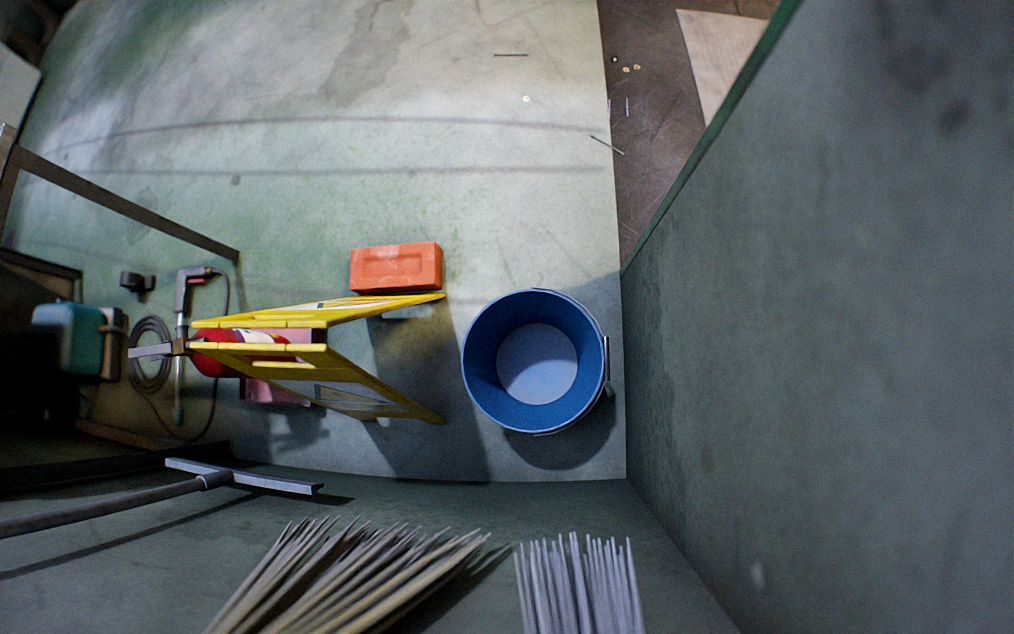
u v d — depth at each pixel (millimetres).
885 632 129
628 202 1018
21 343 740
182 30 1182
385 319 973
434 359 958
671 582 403
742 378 338
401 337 966
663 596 373
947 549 109
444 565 344
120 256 1010
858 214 183
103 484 479
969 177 108
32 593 146
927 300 138
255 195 1032
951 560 105
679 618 326
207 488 523
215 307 979
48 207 1060
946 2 95
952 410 121
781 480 261
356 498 718
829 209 209
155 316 966
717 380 396
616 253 997
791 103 234
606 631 241
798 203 243
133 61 1172
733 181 342
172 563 321
